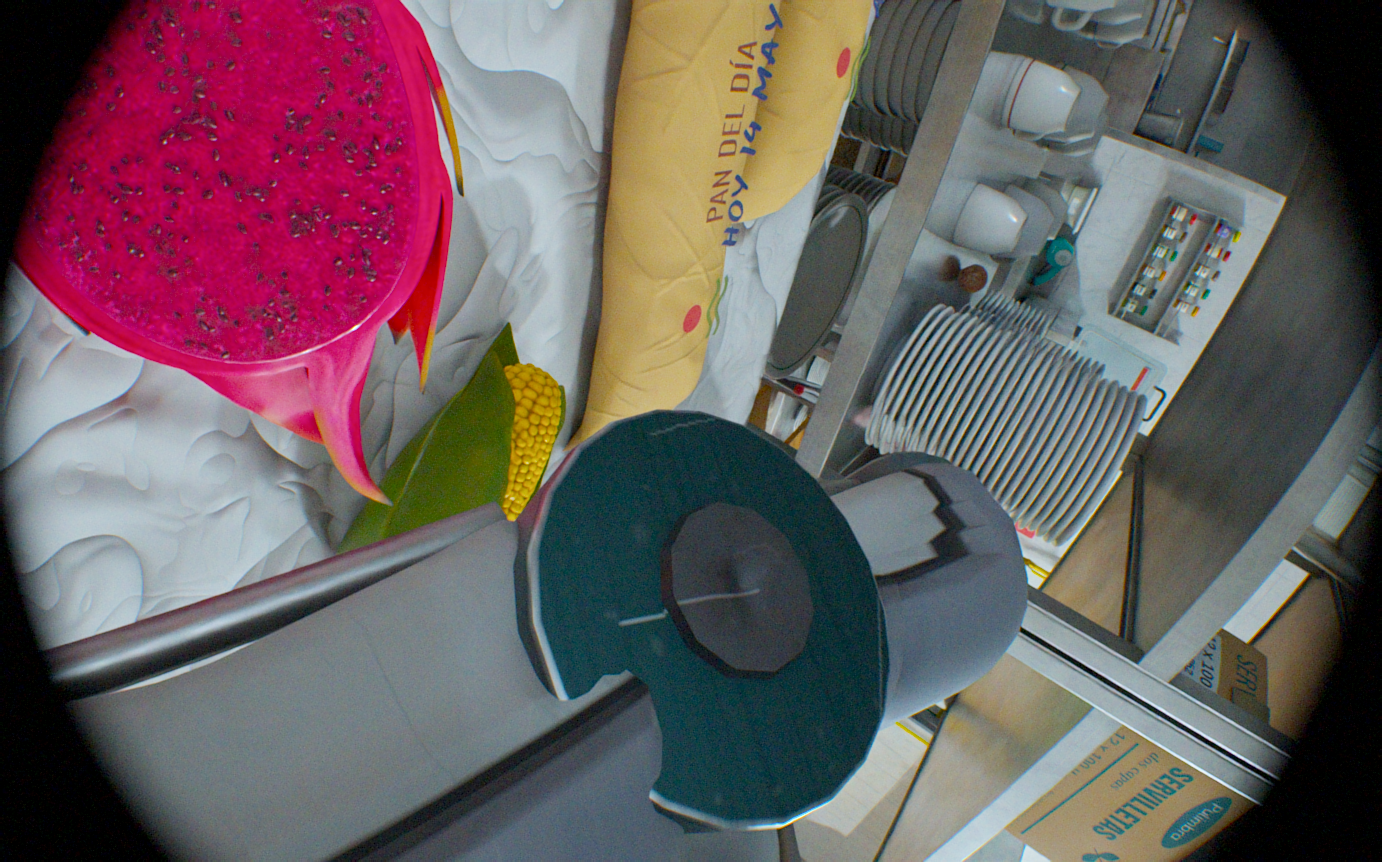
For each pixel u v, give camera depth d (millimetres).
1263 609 2379
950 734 1020
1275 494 381
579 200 273
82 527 162
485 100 211
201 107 103
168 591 196
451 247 231
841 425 554
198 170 107
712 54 224
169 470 180
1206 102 3988
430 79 123
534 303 282
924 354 528
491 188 232
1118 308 2371
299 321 129
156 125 100
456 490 229
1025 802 555
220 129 106
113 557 174
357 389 144
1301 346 449
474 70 202
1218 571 412
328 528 246
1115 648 463
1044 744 560
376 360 228
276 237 120
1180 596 456
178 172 105
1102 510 906
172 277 112
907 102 610
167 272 112
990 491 549
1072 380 495
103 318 108
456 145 130
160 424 172
